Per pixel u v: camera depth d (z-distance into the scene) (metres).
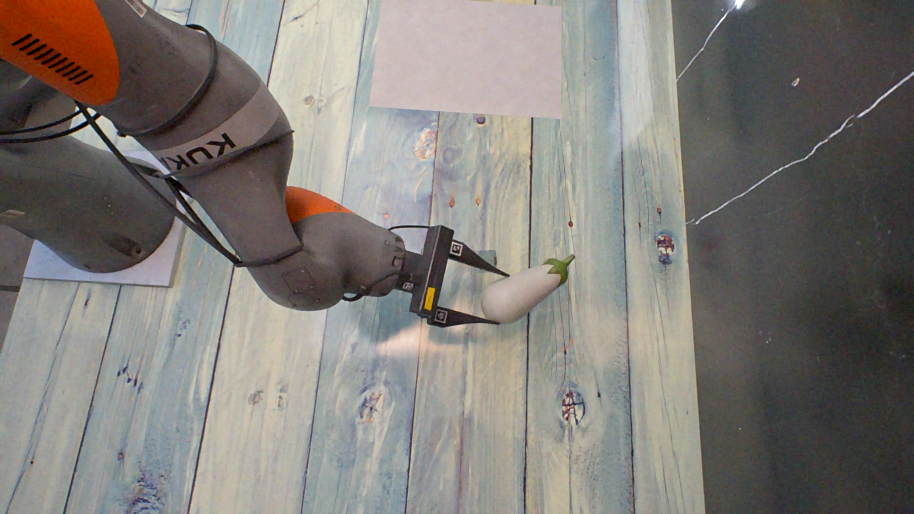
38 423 0.808
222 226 0.496
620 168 0.959
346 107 0.980
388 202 0.928
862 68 0.530
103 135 0.521
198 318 0.860
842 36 0.562
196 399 0.824
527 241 0.914
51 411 0.813
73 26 0.325
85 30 0.330
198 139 0.426
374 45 1.021
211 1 1.040
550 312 0.879
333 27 1.030
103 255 0.818
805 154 0.612
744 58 0.763
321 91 0.988
